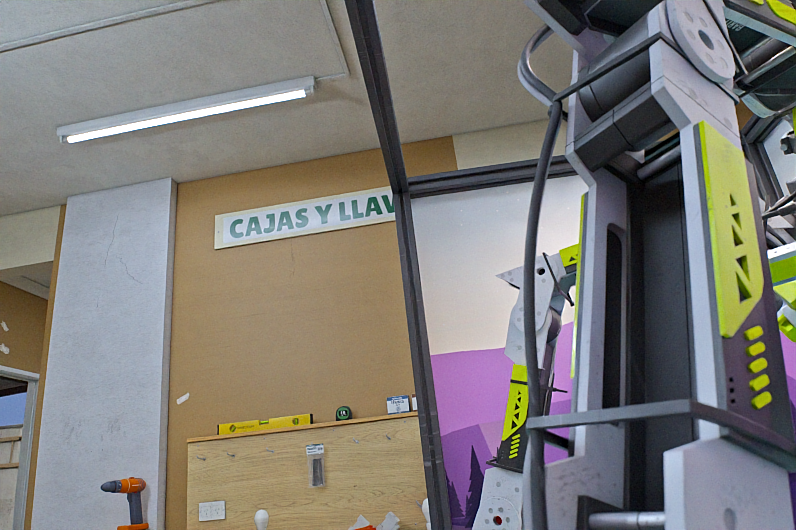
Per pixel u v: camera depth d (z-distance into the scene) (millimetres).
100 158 2767
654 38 245
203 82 2345
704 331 178
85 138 2488
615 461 207
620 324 246
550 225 1281
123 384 2626
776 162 1214
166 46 2132
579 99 290
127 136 2628
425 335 1182
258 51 2215
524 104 2734
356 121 2723
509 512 674
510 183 1322
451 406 1163
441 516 1062
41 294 4236
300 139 2813
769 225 609
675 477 146
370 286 2693
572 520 187
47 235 3082
